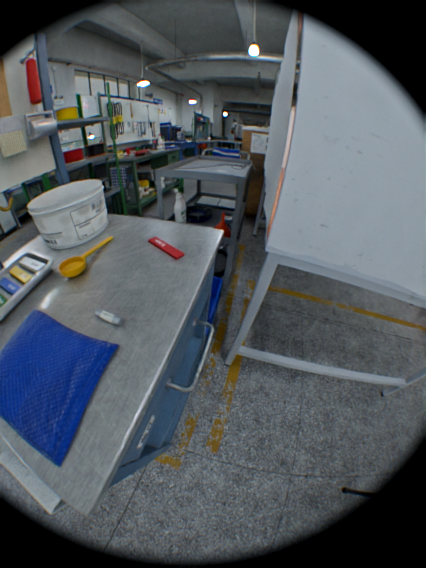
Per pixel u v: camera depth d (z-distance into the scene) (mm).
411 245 241
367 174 219
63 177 377
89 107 3213
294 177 291
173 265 284
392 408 583
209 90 6321
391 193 215
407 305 1152
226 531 342
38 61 169
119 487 487
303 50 136
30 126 225
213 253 308
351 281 382
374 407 630
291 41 187
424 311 1061
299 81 180
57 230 294
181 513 415
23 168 275
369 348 921
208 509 427
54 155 332
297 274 1516
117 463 104
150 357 176
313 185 279
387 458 390
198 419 748
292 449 590
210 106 6871
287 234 367
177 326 204
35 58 161
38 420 112
